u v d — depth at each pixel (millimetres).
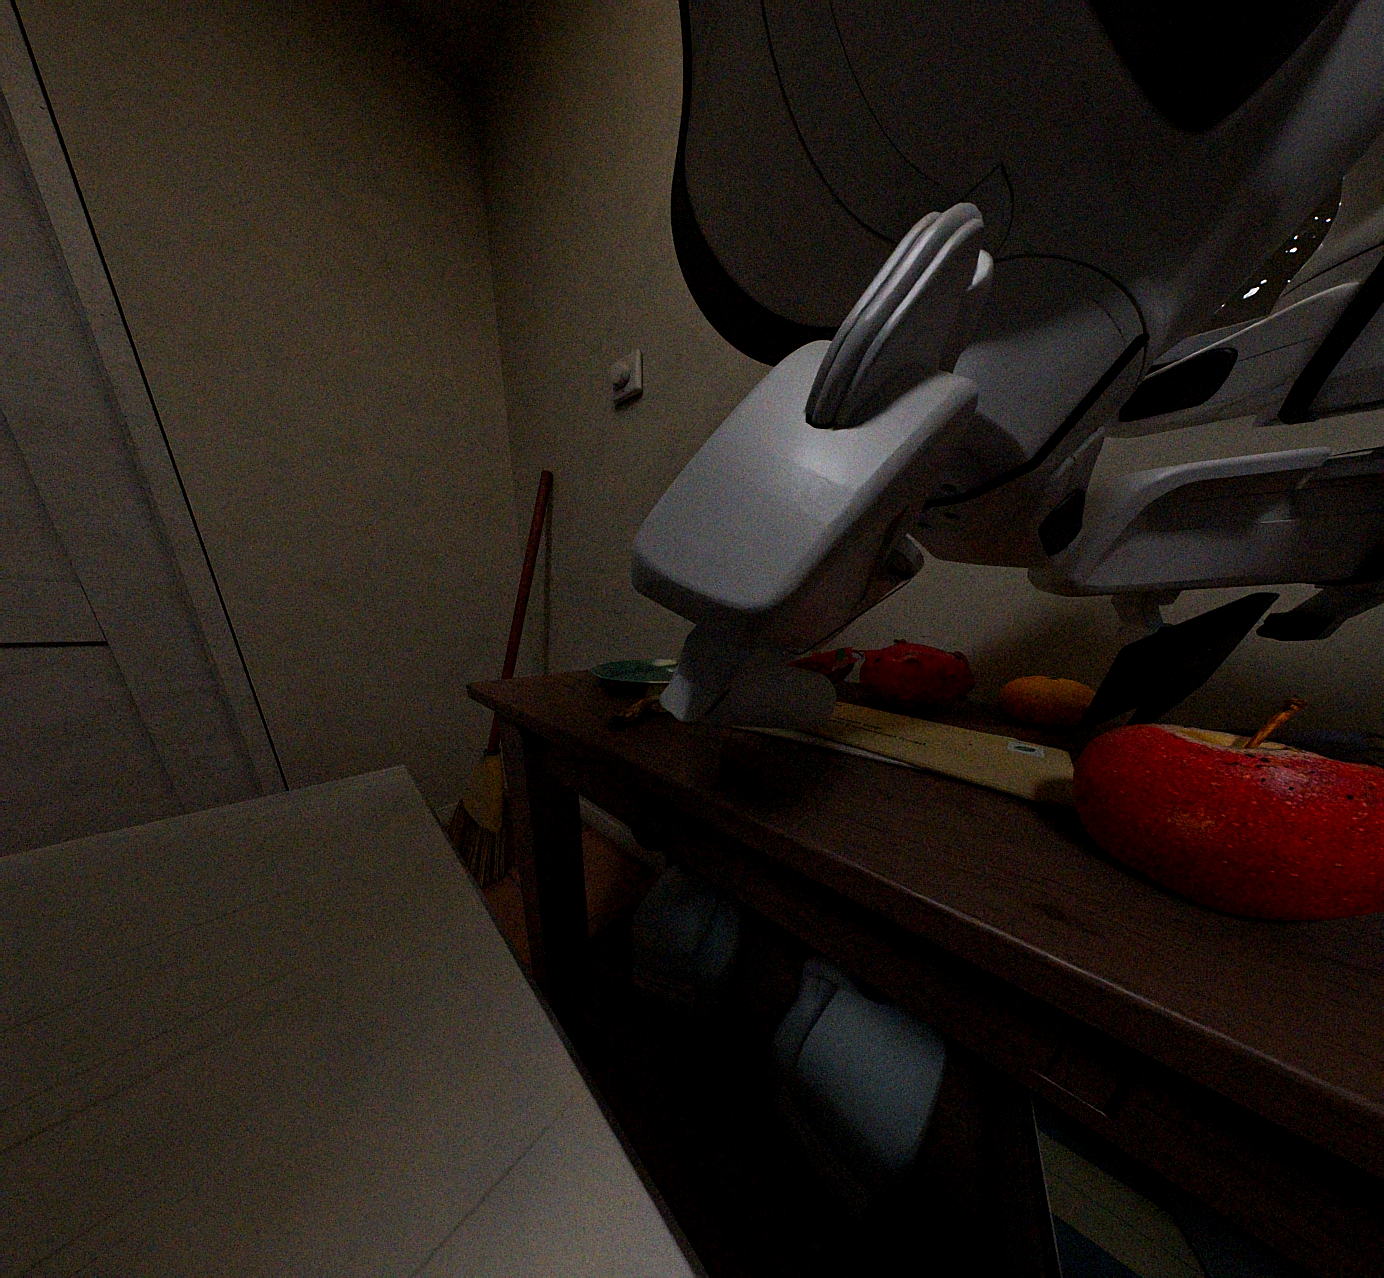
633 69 518
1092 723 210
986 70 67
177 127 530
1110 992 85
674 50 475
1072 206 81
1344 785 88
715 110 98
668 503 58
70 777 633
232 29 546
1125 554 162
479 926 96
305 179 624
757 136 93
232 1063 66
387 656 852
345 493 742
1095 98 68
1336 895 88
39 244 519
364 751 857
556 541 899
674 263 537
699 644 100
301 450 685
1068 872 123
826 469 52
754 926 584
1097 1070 122
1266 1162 100
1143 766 114
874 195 92
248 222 591
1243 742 122
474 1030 73
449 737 995
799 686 155
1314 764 92
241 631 676
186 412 585
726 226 119
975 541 159
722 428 56
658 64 493
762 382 56
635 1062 402
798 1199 313
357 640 805
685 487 57
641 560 61
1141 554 161
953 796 174
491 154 763
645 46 500
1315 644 263
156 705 678
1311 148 77
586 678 421
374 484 772
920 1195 318
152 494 578
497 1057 69
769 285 129
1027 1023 132
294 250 631
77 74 473
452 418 850
